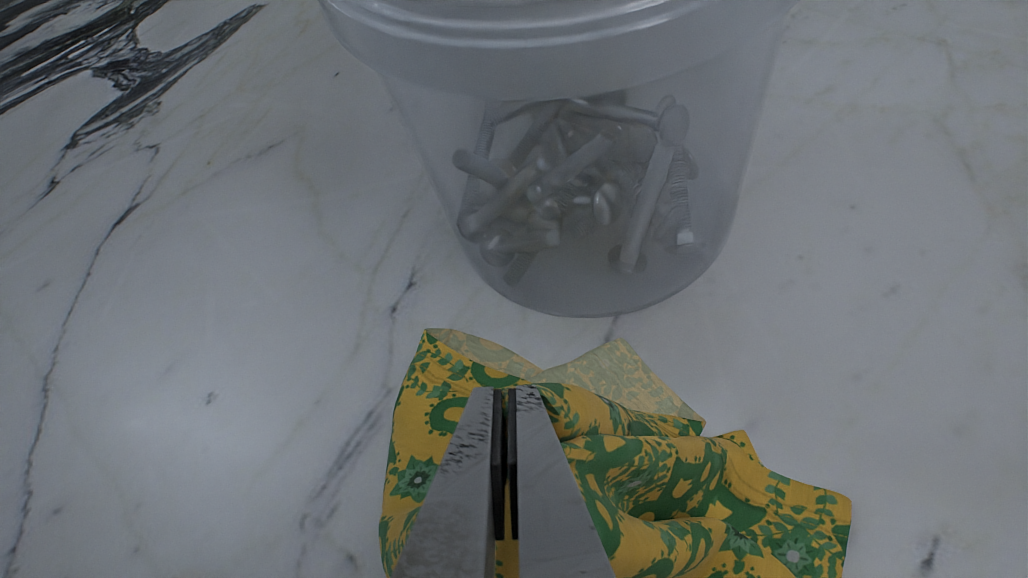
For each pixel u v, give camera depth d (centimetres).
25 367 41.3
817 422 32.0
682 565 23.5
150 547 33.6
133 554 33.5
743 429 32.3
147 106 54.4
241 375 38.5
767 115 43.4
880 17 46.9
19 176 51.9
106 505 35.3
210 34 58.9
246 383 38.1
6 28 65.0
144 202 48.0
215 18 60.2
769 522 29.3
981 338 33.0
